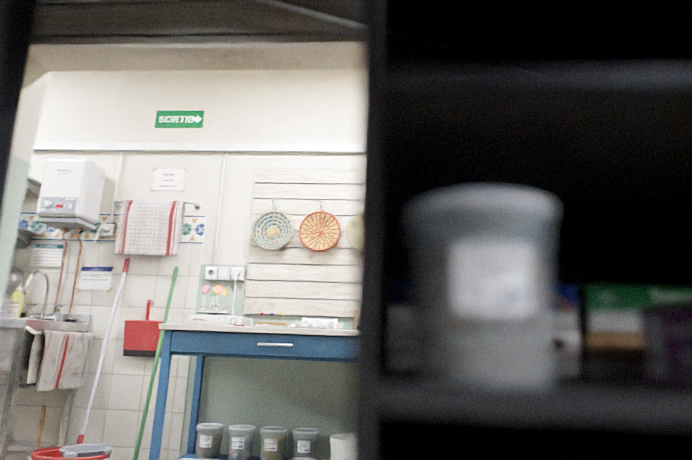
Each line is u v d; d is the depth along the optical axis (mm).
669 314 534
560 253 1138
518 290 432
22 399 3043
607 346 781
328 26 1347
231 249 3187
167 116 3448
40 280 3221
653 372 564
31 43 1402
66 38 1397
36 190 3330
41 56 1456
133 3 1424
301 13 1363
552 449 808
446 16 1169
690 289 789
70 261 3238
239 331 2478
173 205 3179
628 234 960
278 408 2930
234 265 3160
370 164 434
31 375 2572
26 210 3356
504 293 430
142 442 2932
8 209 1378
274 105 3416
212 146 3334
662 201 755
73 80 3578
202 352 2490
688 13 928
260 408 2937
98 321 3128
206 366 3019
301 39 1343
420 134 555
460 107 491
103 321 3126
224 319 2783
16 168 1405
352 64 1436
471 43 1230
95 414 2991
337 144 3274
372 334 399
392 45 1299
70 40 1395
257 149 3306
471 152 599
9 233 1384
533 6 1046
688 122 504
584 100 469
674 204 767
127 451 2926
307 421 2901
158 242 3149
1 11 1313
